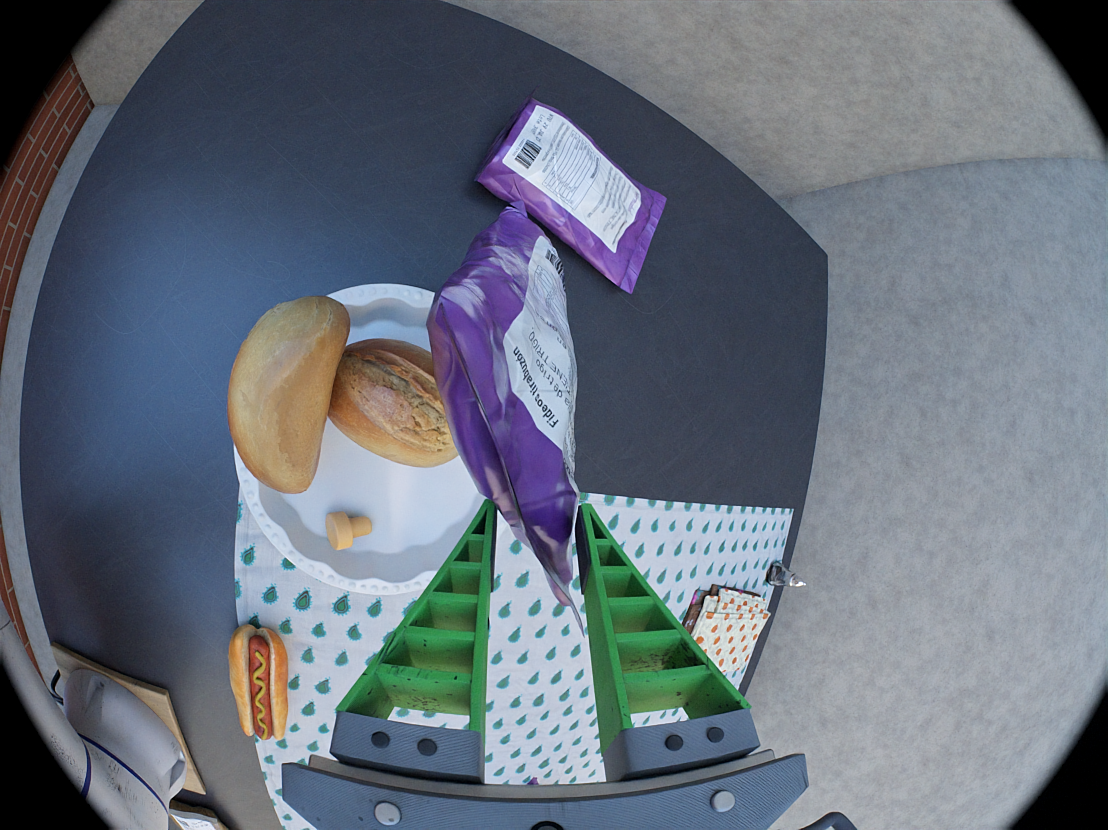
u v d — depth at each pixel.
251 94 0.267
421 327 0.392
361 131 0.343
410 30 0.344
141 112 0.189
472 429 0.125
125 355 0.241
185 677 0.263
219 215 0.281
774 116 0.708
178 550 0.277
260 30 0.244
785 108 0.668
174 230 0.256
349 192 0.348
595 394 0.509
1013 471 0.439
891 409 0.710
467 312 0.115
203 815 0.200
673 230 0.563
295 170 0.315
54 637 0.145
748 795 0.060
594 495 0.517
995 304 0.494
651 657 0.115
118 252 0.220
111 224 0.207
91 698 0.141
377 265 0.373
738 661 0.680
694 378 0.595
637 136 0.523
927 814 0.282
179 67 0.198
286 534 0.303
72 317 0.193
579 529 0.160
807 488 0.810
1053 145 0.228
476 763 0.071
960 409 0.566
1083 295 0.277
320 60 0.299
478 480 0.135
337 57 0.309
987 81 0.257
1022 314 0.434
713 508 0.637
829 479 0.816
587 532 0.151
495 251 0.182
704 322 0.602
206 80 0.229
